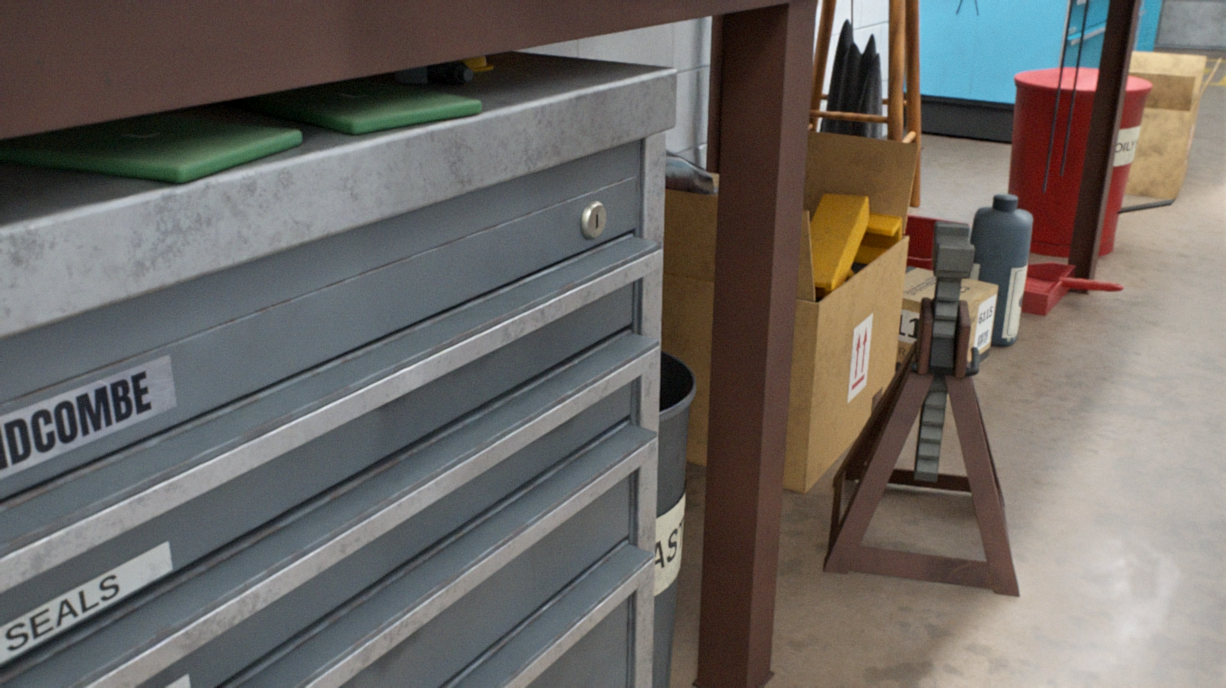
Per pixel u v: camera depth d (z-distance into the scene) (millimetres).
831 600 1473
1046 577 1528
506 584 811
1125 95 2691
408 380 637
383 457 673
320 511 630
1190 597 1488
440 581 704
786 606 1460
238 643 605
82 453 503
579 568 894
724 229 1116
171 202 501
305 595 641
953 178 3618
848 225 1810
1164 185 3397
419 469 676
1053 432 1935
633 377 850
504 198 718
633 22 802
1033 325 2408
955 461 1834
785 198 1092
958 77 4090
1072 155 2756
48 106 459
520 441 742
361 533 630
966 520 1663
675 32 2837
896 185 1938
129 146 534
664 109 836
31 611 497
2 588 456
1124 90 2466
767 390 1151
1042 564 1557
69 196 482
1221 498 1731
